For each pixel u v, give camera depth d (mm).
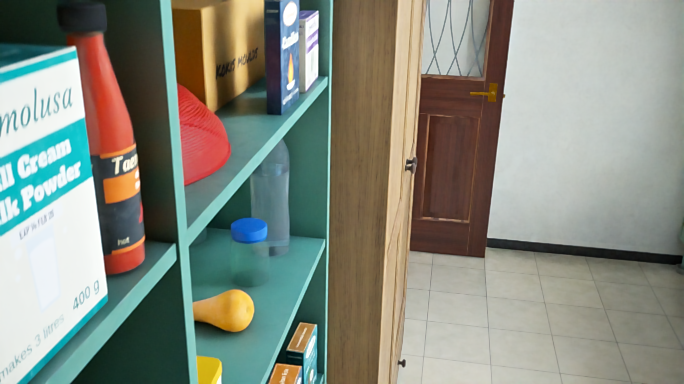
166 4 537
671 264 3888
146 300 637
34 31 555
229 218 1438
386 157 1398
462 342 3118
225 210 1432
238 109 1042
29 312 413
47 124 414
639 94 3574
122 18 537
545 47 3569
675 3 3380
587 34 3508
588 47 3531
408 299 3467
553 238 3962
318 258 1353
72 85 437
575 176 3800
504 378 2876
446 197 3811
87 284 478
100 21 486
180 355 655
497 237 4022
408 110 1936
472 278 3689
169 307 636
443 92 3587
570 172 3796
